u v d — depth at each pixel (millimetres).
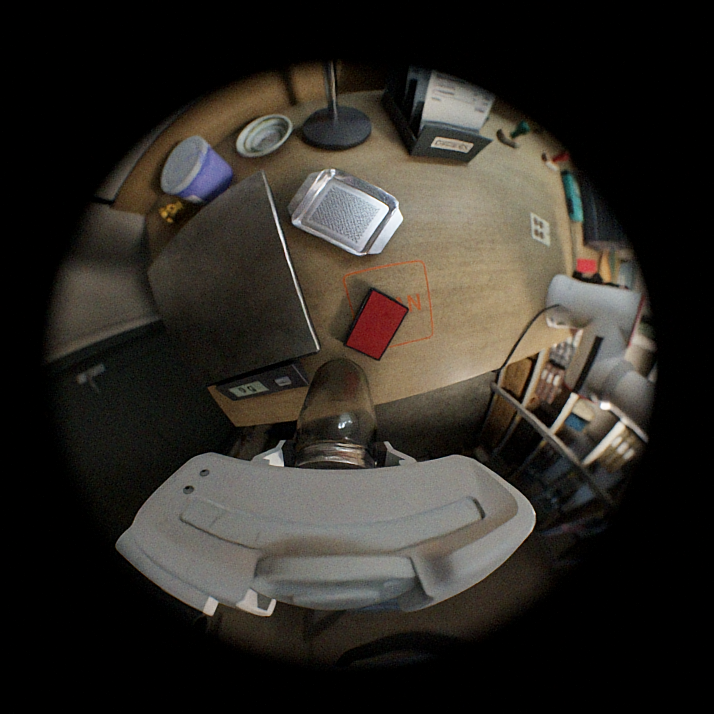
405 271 196
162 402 573
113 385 277
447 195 131
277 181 124
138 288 265
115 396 280
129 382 376
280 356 206
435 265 189
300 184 131
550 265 146
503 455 1191
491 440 1456
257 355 204
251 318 180
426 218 155
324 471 78
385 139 88
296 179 126
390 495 59
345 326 235
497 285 191
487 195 115
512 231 137
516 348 247
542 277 164
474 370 273
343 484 68
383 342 232
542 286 174
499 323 224
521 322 219
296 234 170
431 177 118
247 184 95
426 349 252
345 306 221
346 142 88
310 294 212
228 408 320
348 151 103
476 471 63
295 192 137
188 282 146
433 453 1965
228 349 199
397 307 208
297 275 199
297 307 176
